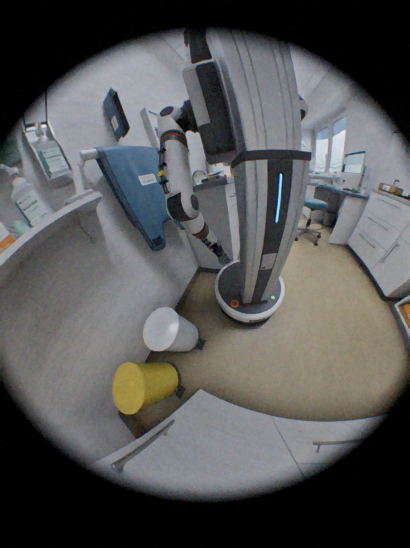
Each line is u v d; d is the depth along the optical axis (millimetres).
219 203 570
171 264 752
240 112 76
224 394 373
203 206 623
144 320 547
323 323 459
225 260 689
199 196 579
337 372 211
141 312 529
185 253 901
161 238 526
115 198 333
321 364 298
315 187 1062
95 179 232
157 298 646
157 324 456
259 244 257
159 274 652
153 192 421
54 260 164
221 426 138
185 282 944
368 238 417
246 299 508
